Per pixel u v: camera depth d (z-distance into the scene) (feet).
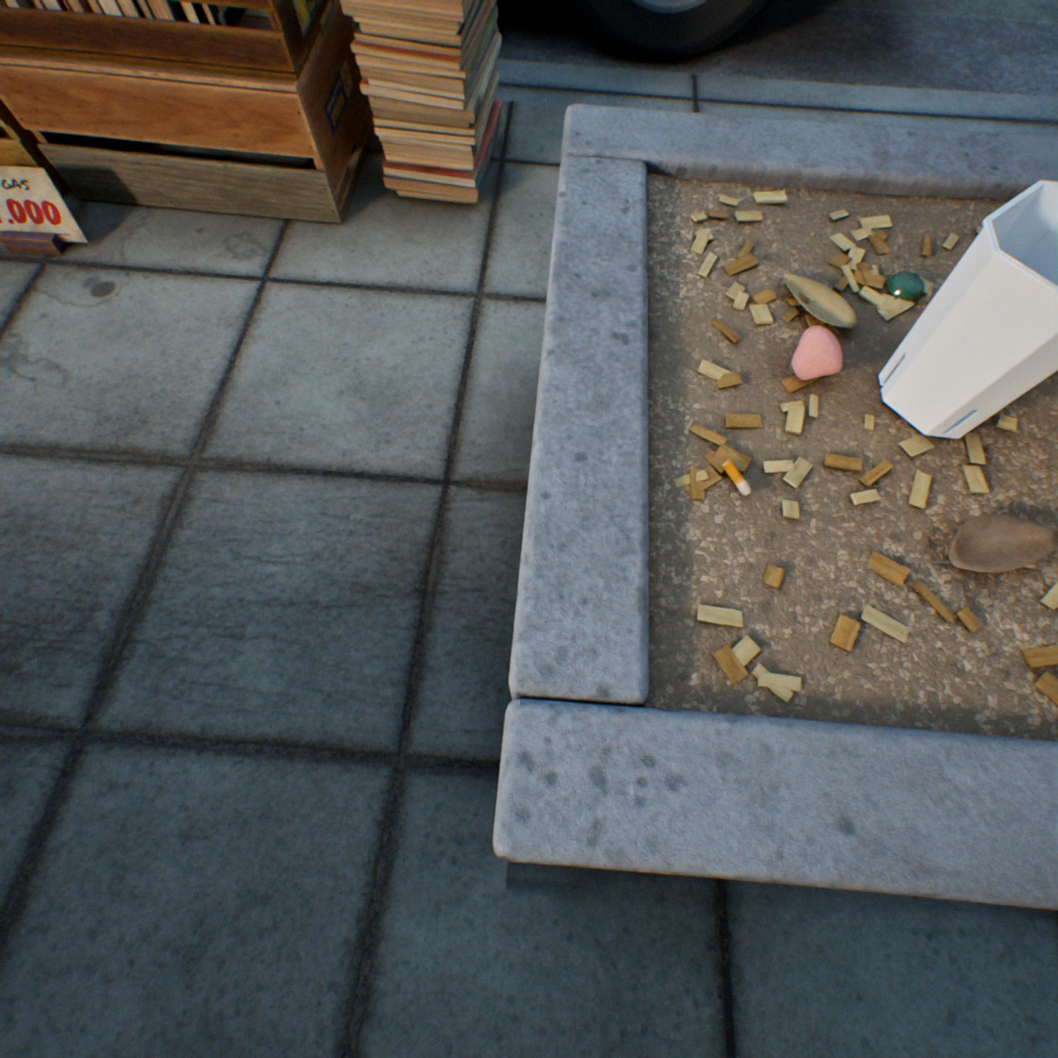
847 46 4.864
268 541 2.800
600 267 1.668
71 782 2.334
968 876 1.040
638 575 1.266
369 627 2.635
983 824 1.076
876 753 1.123
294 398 3.164
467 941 2.145
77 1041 2.002
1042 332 1.145
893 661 1.264
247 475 2.951
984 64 4.797
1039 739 1.204
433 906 2.188
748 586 1.321
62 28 2.935
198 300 3.447
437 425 3.115
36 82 3.135
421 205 3.867
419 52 3.095
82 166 3.555
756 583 1.325
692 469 1.436
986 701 1.234
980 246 1.180
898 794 1.093
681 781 1.091
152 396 3.142
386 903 2.188
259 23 3.214
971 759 1.124
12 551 2.742
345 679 2.534
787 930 2.190
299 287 3.516
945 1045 2.064
